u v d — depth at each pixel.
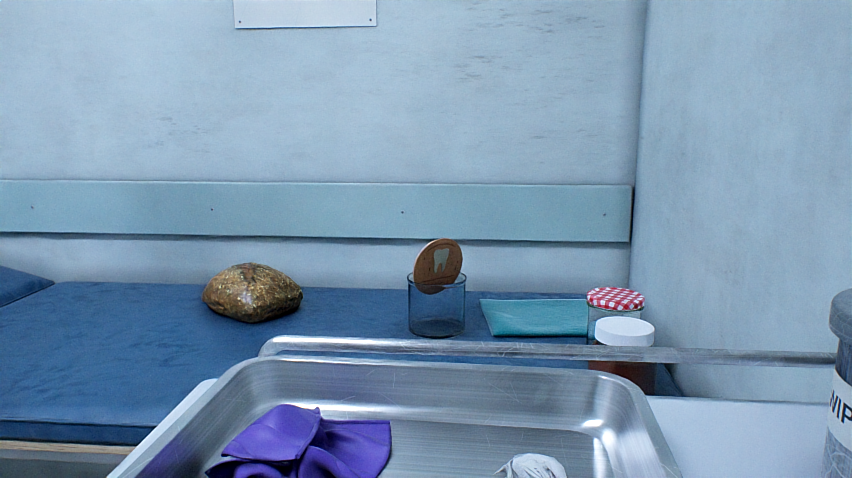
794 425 0.363
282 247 1.423
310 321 1.167
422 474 0.310
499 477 0.307
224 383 0.346
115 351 1.037
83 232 1.447
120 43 1.364
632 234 1.335
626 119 1.297
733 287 0.797
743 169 0.773
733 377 0.793
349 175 1.375
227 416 0.342
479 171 1.347
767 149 0.709
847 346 0.284
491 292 1.339
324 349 0.402
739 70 0.790
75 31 1.368
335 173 1.377
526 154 1.330
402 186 1.355
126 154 1.413
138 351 1.037
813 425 0.363
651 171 1.193
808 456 0.331
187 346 1.053
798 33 0.643
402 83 1.325
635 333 0.798
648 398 0.396
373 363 0.371
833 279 0.572
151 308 1.246
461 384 0.365
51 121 1.414
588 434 0.346
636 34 1.262
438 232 1.368
